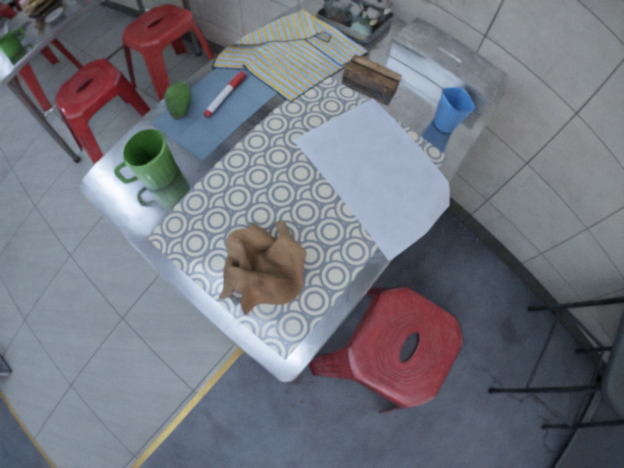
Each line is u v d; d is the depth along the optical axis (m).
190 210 0.678
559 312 1.140
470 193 1.281
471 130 0.734
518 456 1.235
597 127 0.612
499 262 1.441
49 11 0.898
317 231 0.670
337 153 0.708
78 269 1.416
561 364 1.330
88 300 1.386
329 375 1.127
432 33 0.728
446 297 1.404
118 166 0.601
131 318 1.373
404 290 0.955
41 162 1.548
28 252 1.432
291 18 0.798
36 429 1.236
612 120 0.550
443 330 0.929
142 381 1.316
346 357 0.944
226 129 0.721
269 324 0.631
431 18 0.763
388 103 0.743
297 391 1.319
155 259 0.657
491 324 1.378
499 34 0.649
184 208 0.679
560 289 1.226
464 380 1.326
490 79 0.697
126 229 0.670
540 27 0.532
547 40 0.547
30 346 1.329
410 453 1.259
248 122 0.726
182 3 1.411
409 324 0.934
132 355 1.339
